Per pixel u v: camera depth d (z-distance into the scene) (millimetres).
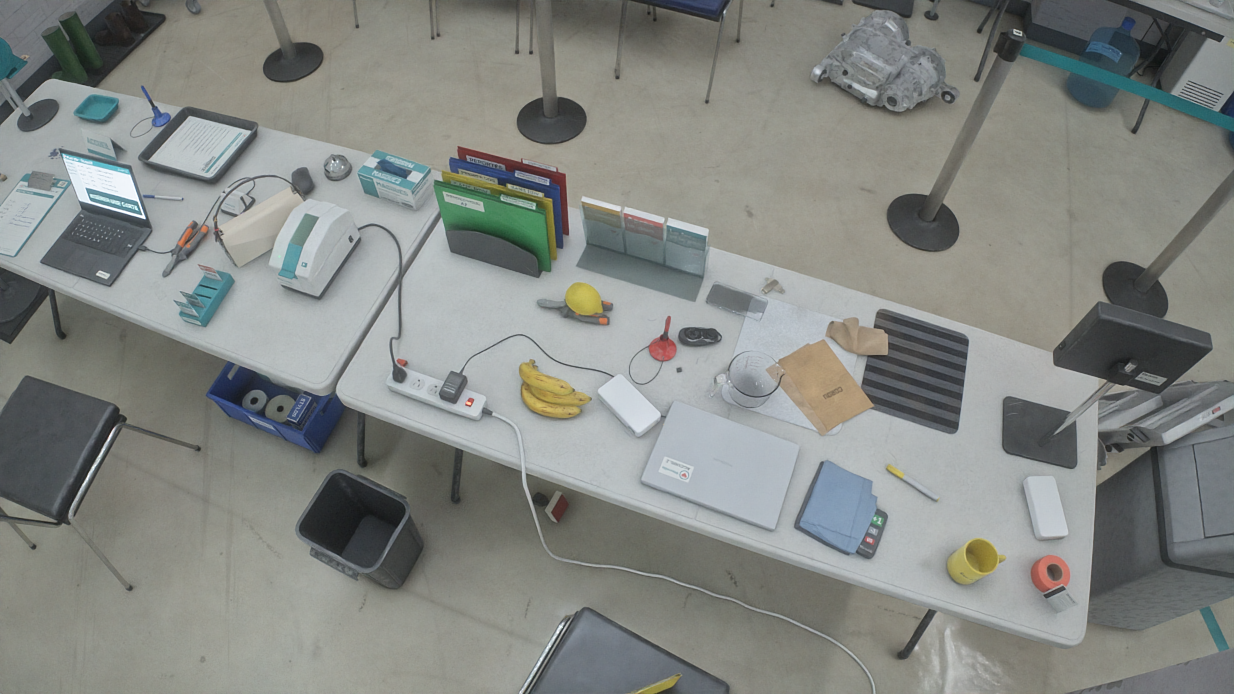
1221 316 2771
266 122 3301
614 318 1845
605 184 3081
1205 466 1638
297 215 1817
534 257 1833
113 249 1948
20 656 2049
